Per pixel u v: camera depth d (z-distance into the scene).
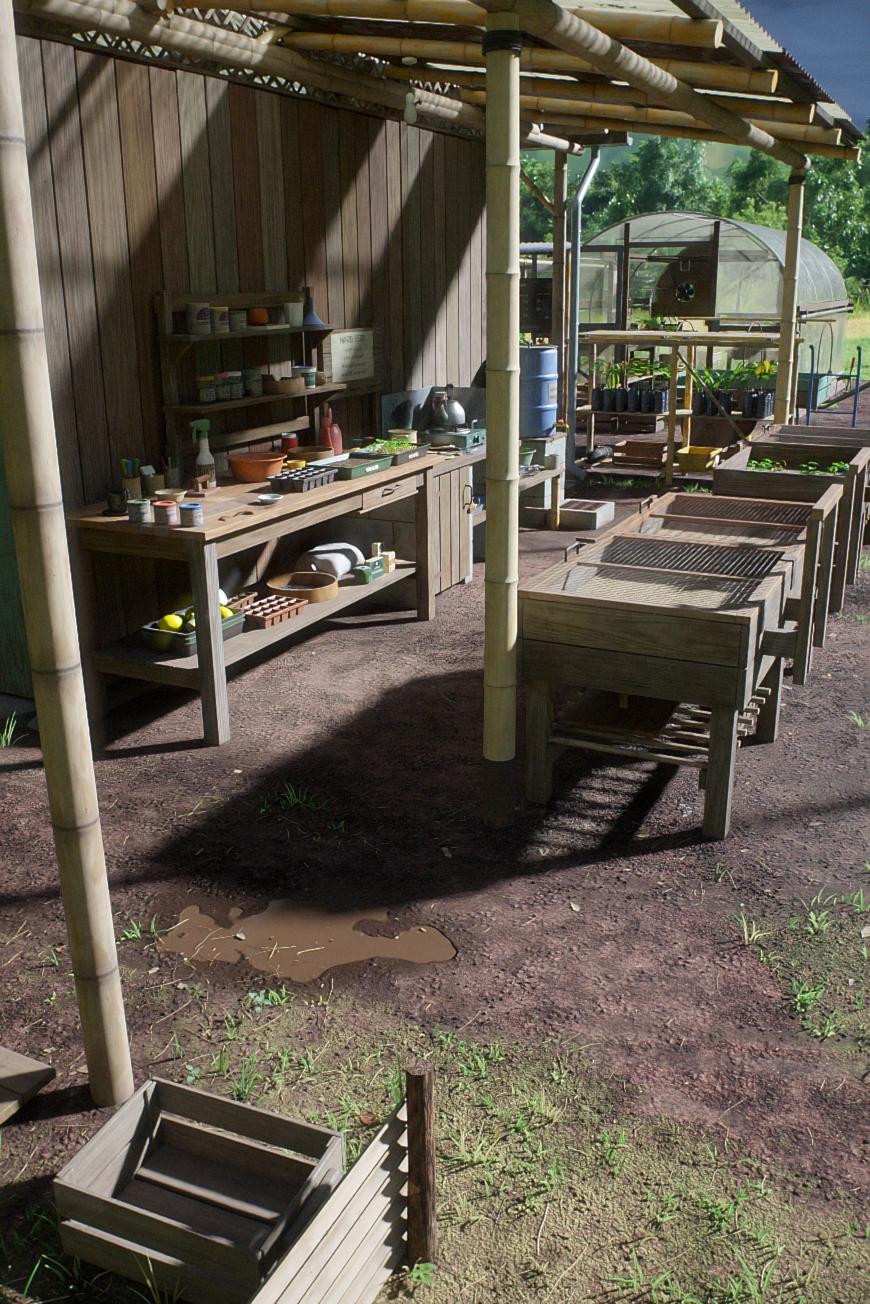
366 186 5.936
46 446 1.911
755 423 11.451
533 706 3.573
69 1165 1.925
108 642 4.602
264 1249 1.754
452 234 6.916
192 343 4.564
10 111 1.741
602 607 3.346
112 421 4.451
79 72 4.033
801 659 3.353
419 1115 1.832
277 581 5.153
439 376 7.013
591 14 3.546
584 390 12.526
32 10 3.701
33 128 3.882
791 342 7.140
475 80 5.701
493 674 3.355
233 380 5.126
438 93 8.352
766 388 10.428
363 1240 1.790
